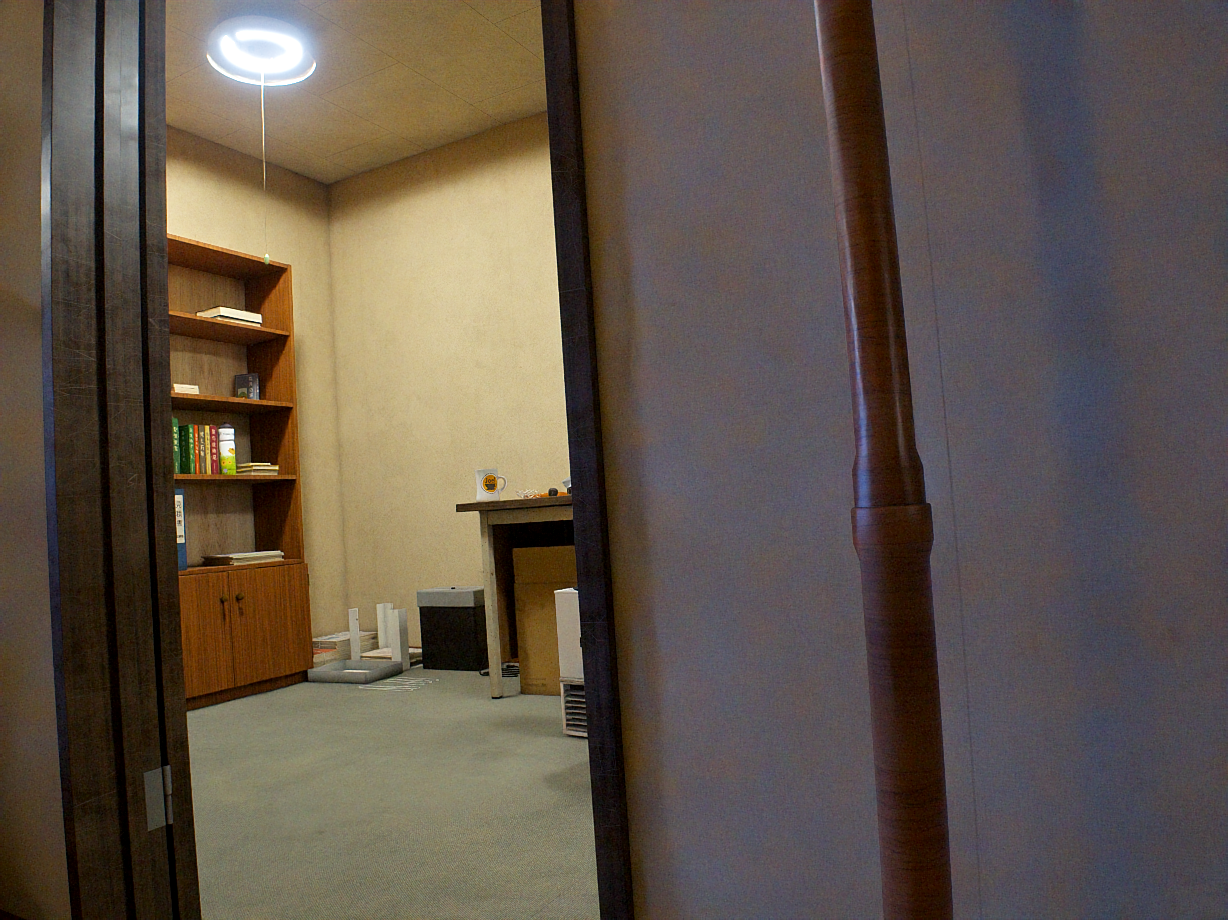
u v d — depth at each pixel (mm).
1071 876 619
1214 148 581
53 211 1263
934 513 671
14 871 1322
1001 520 647
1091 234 619
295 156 4095
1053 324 631
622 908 783
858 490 483
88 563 1272
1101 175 616
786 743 725
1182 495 590
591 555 803
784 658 727
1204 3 583
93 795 1243
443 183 4102
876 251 479
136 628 1331
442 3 2947
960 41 663
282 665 3568
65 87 1289
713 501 759
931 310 673
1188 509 588
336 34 3083
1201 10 584
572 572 3071
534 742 2484
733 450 751
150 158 1416
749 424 744
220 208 3870
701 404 766
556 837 1733
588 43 826
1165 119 596
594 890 1473
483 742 2519
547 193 3819
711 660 758
